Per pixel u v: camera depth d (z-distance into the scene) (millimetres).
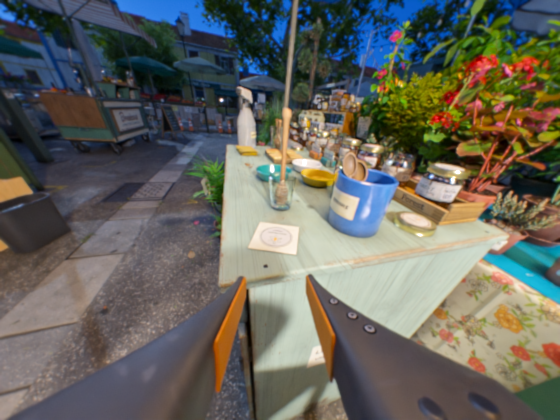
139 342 842
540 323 329
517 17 1539
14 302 952
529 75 445
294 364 378
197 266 1256
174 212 1830
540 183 632
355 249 245
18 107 2383
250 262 208
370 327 61
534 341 338
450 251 303
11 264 1147
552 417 324
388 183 269
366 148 509
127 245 1377
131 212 1765
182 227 1626
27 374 723
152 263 1245
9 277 1070
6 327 855
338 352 57
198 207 1958
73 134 3041
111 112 3188
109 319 916
